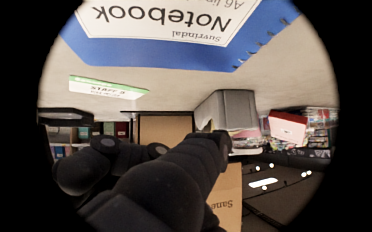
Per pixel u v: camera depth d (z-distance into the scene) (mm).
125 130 1649
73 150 1406
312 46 80
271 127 389
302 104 300
